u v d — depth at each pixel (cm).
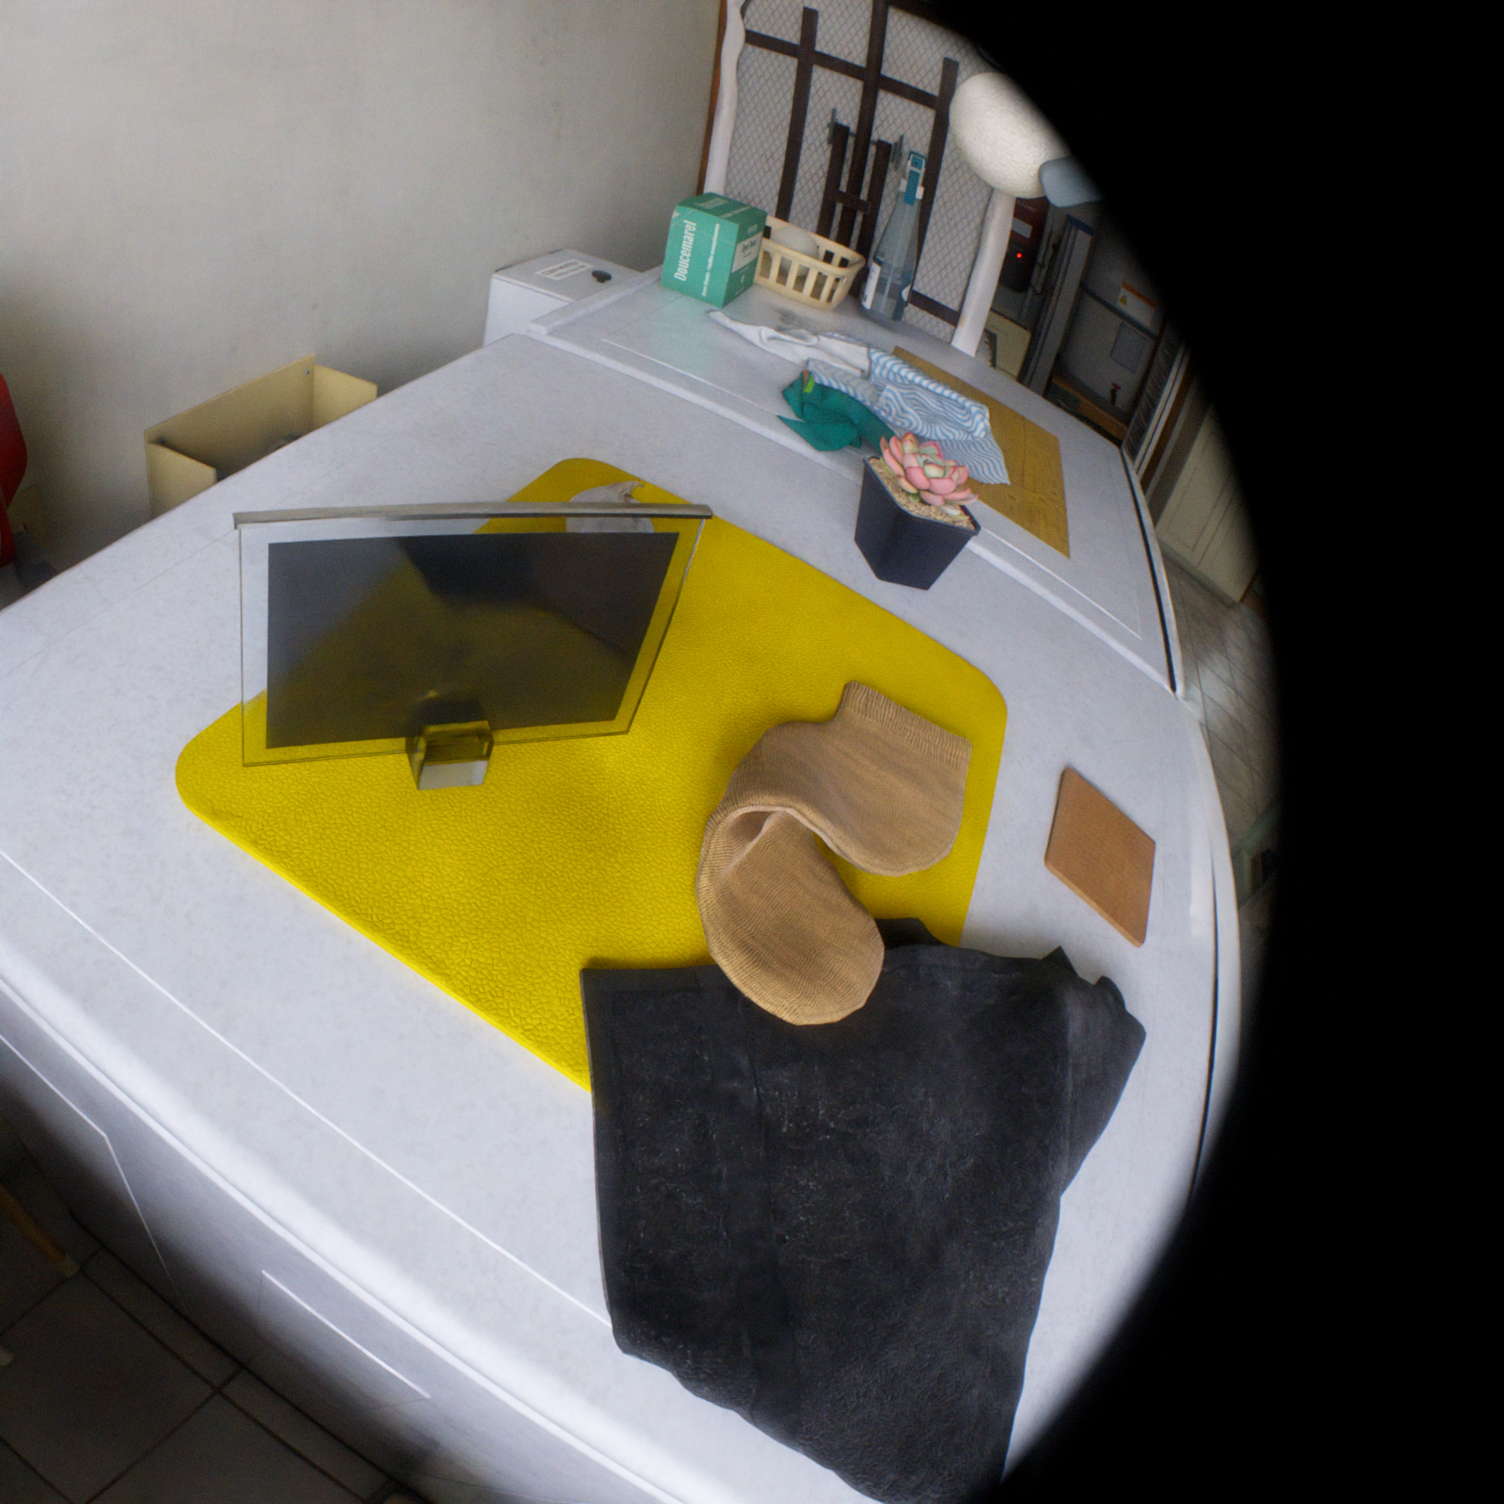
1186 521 215.8
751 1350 21.9
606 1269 25.5
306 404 80.4
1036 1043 25.1
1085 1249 21.9
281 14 51.2
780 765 35.5
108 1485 91.8
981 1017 28.4
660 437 60.9
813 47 76.7
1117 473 69.9
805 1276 23.4
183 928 35.6
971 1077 26.5
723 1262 24.9
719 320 79.9
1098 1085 25.2
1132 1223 21.9
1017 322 268.9
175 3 45.3
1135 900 32.2
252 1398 99.9
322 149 62.9
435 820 38.1
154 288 60.4
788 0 74.1
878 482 47.2
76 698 43.9
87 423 63.6
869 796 36.9
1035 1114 23.5
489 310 93.8
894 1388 19.5
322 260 71.1
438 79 66.4
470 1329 25.3
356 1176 29.1
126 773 40.8
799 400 67.9
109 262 56.2
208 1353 104.2
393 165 69.8
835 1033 28.8
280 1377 75.9
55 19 41.0
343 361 81.3
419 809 38.5
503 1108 30.2
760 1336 22.2
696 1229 26.1
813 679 43.3
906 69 69.5
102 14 42.7
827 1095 26.9
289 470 57.0
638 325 78.1
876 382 71.8
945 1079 26.2
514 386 65.5
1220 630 204.8
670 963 33.1
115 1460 94.1
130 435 67.4
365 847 37.3
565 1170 28.5
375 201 71.1
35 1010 34.9
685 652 44.6
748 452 60.3
